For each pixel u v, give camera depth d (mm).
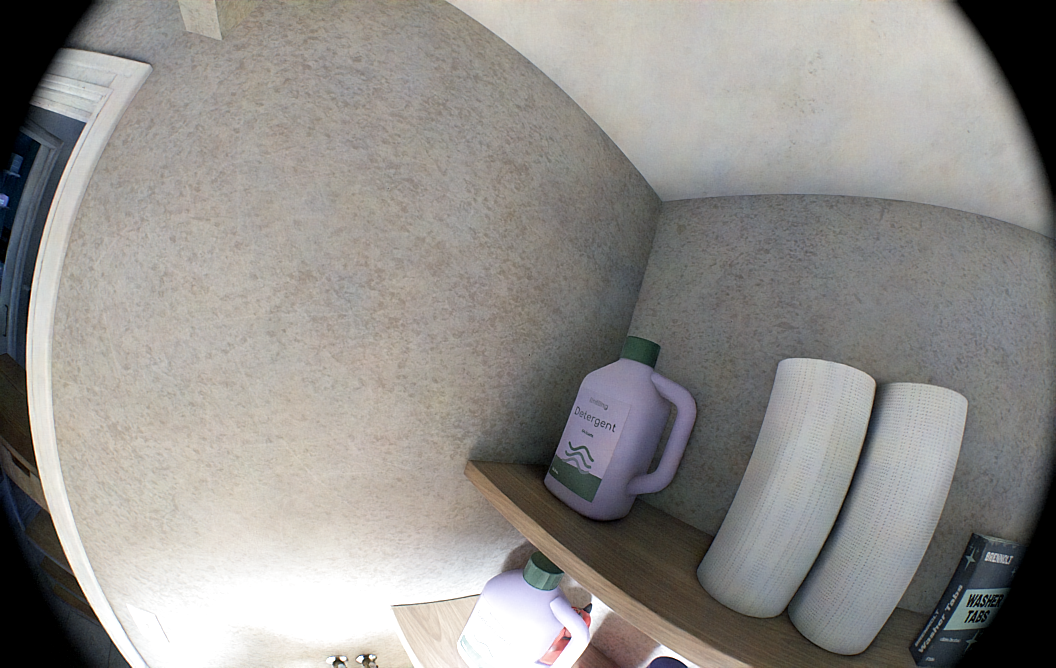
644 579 250
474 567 524
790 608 171
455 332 431
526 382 523
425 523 444
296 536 313
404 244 366
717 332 519
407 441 409
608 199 577
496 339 474
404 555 426
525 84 418
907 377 223
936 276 187
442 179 378
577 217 534
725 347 499
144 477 165
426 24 295
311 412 323
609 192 576
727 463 431
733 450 431
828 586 138
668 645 167
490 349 470
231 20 118
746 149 412
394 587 418
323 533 339
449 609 463
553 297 529
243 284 254
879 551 107
